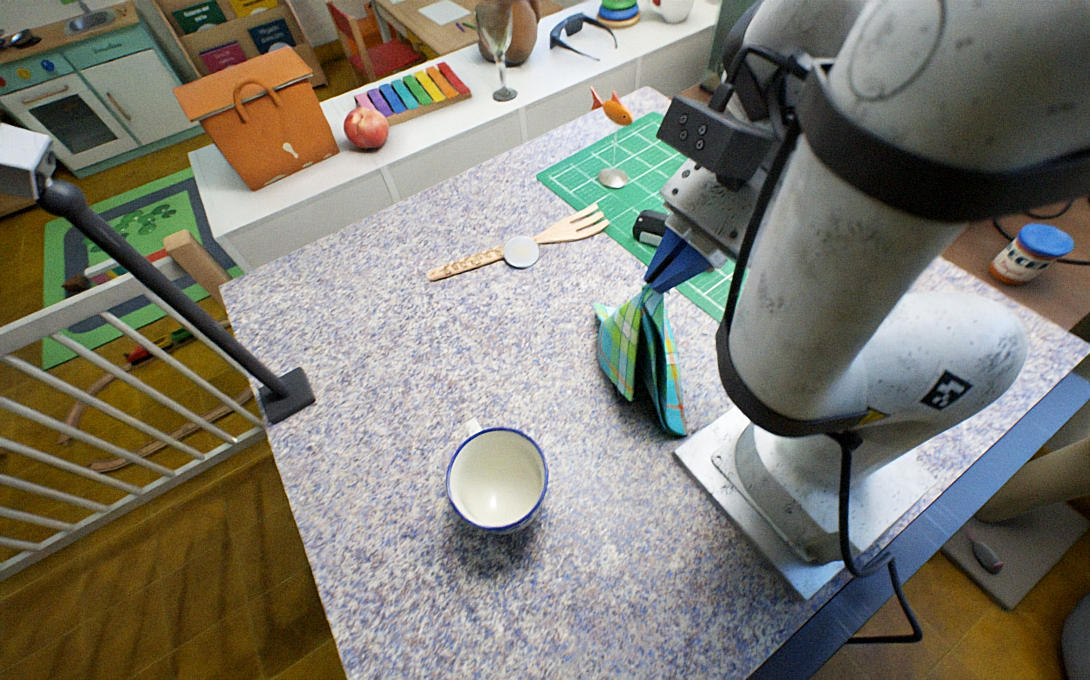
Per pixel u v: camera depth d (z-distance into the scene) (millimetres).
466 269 721
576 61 1203
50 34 2136
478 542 503
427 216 810
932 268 656
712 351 611
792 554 458
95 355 980
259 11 2507
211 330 486
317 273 754
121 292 914
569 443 557
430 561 497
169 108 2442
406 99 1120
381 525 522
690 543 485
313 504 542
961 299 280
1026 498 1040
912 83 141
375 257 764
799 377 238
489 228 780
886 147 152
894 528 477
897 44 143
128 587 1283
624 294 677
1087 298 722
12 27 2162
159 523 1377
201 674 1154
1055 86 123
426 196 841
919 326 269
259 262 1018
